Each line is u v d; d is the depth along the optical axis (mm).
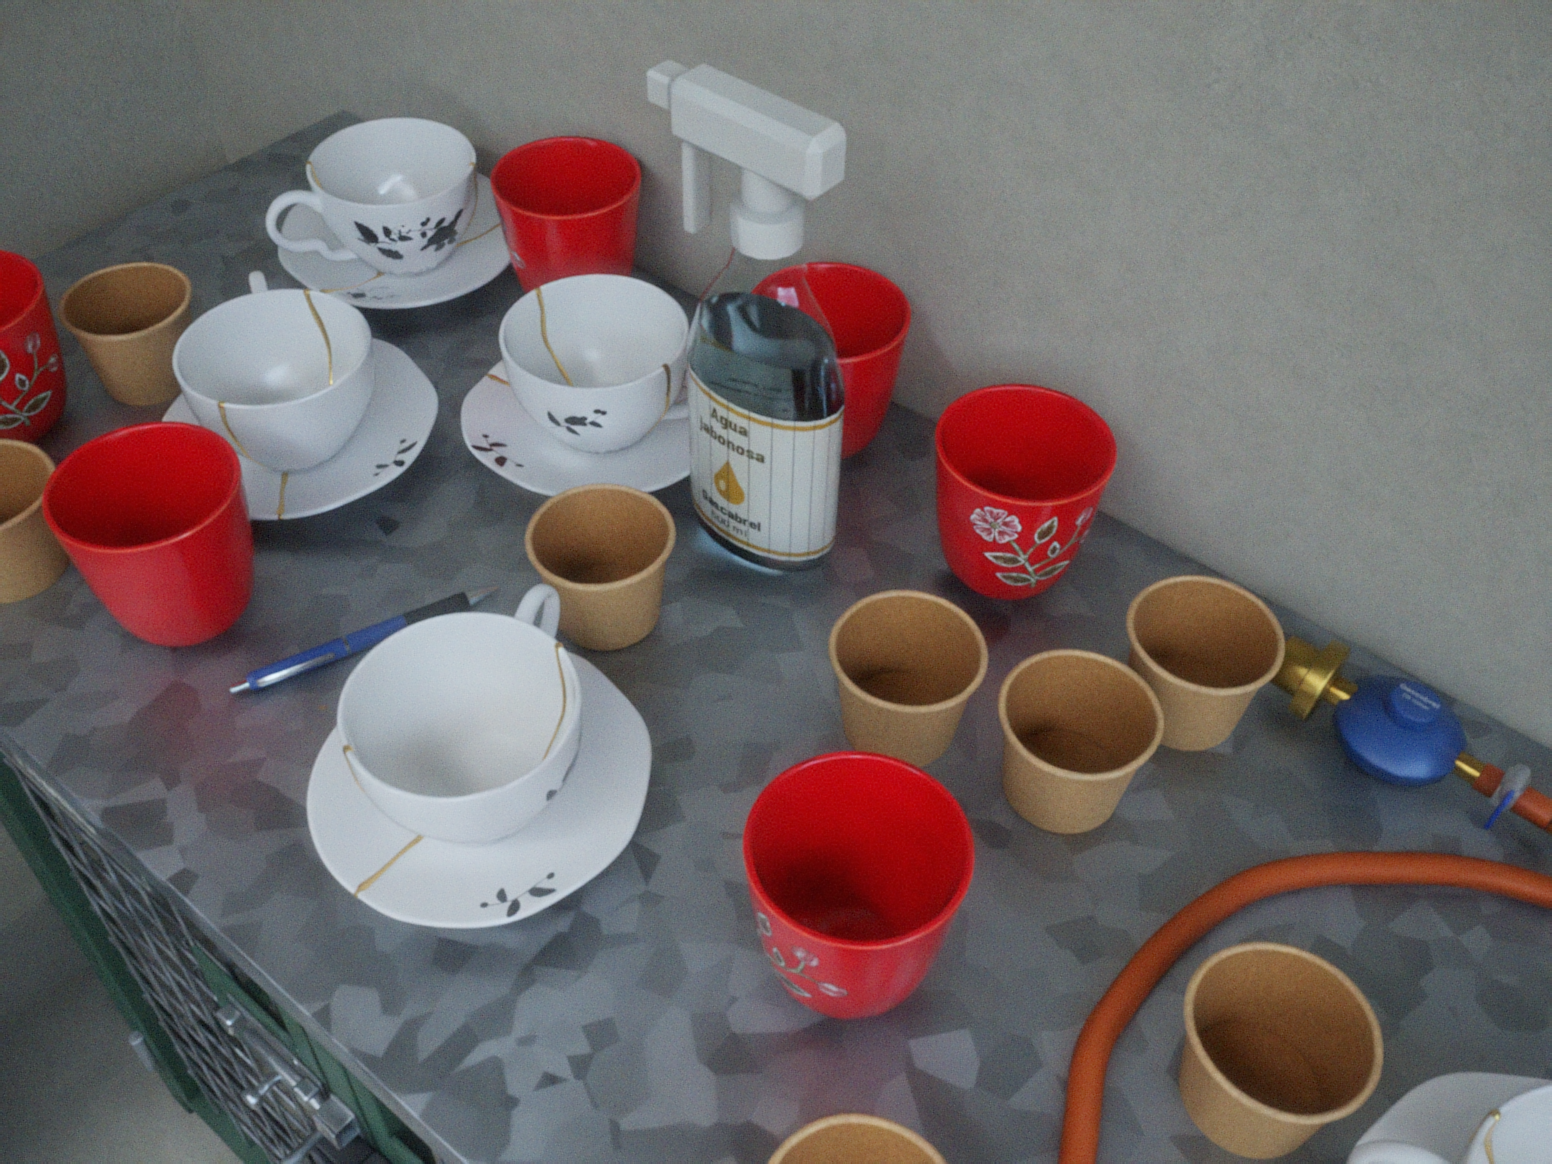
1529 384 641
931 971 646
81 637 765
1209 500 793
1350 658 773
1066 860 686
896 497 848
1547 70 566
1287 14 619
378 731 681
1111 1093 610
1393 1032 631
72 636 765
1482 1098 593
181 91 1231
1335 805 710
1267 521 776
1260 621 721
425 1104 601
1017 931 660
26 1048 1581
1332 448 724
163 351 865
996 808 705
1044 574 760
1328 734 739
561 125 970
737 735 731
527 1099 604
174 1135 1521
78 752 716
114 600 712
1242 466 766
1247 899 662
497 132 1020
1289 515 764
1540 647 711
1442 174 614
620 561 796
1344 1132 601
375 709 679
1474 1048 627
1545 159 584
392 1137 845
